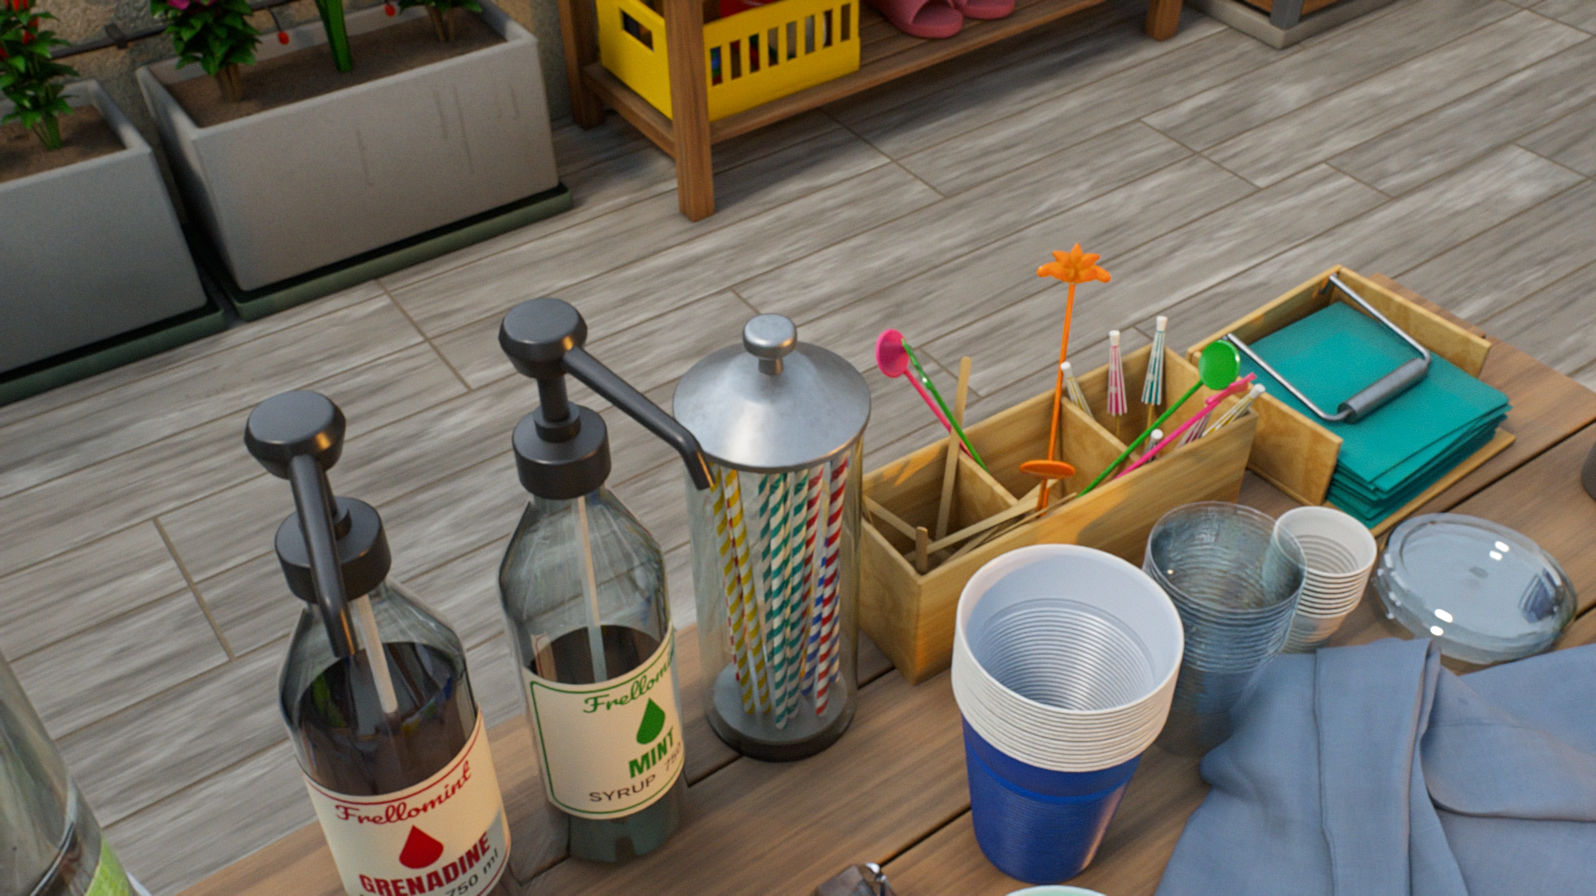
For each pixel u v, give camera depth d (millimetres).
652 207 2548
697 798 767
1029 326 2292
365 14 2399
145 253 2160
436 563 1921
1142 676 682
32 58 2049
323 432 508
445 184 2381
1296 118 2751
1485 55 2912
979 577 669
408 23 2433
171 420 2135
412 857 631
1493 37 2965
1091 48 2965
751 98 2508
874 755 787
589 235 2484
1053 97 2823
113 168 2068
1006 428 871
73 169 2043
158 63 2263
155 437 2108
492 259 2433
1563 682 809
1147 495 844
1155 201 2551
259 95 2259
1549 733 790
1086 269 854
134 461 2071
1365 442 910
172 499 2014
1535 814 737
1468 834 740
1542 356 2226
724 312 2323
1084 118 2762
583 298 2352
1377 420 926
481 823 651
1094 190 2579
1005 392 2173
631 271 2407
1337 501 915
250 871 740
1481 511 923
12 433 2115
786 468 633
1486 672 816
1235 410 863
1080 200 2556
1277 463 927
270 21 2364
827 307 2332
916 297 2350
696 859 741
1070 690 727
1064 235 2477
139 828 1634
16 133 2170
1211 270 2398
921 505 867
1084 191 2577
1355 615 860
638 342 2267
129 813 1648
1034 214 2525
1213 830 749
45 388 2176
